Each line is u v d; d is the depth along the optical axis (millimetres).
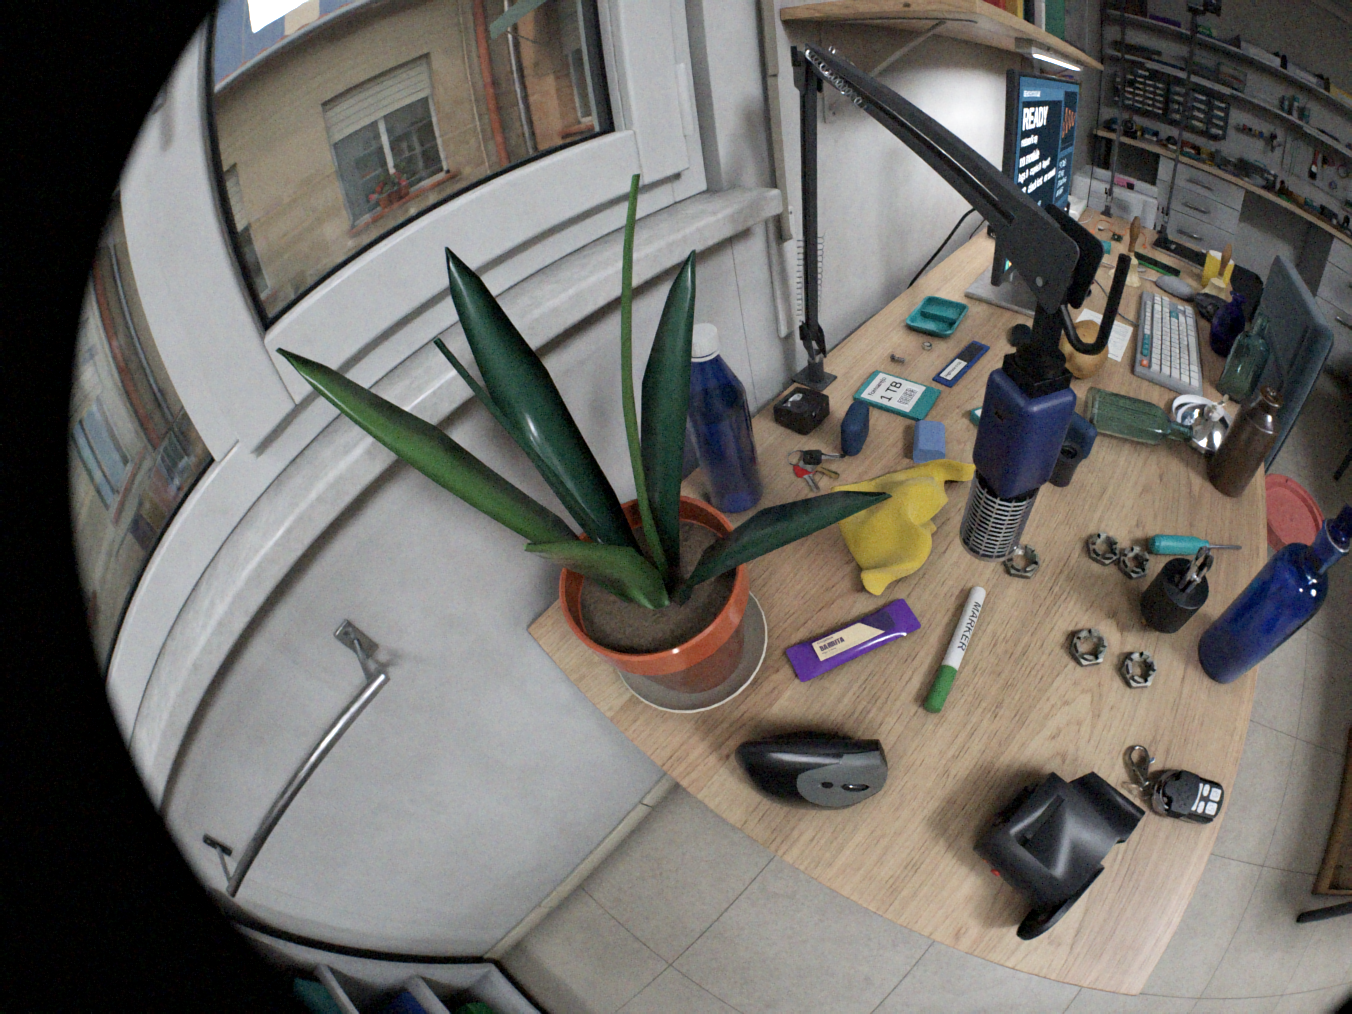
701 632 312
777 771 310
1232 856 599
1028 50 530
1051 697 384
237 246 132
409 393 268
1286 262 625
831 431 645
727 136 469
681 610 351
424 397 269
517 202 321
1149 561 472
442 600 378
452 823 415
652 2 308
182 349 102
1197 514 508
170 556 102
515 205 321
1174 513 514
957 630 431
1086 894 245
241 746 138
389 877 295
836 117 595
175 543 109
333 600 265
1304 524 1009
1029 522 526
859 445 598
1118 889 240
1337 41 831
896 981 581
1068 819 262
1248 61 1478
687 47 389
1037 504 543
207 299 110
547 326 340
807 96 411
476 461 255
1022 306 842
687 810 896
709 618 348
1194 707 345
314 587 245
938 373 718
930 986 562
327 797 234
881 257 854
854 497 217
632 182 176
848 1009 532
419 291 280
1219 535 481
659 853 813
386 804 315
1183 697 356
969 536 347
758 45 430
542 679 529
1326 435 1587
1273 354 619
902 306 869
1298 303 528
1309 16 874
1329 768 637
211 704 115
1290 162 1722
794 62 379
